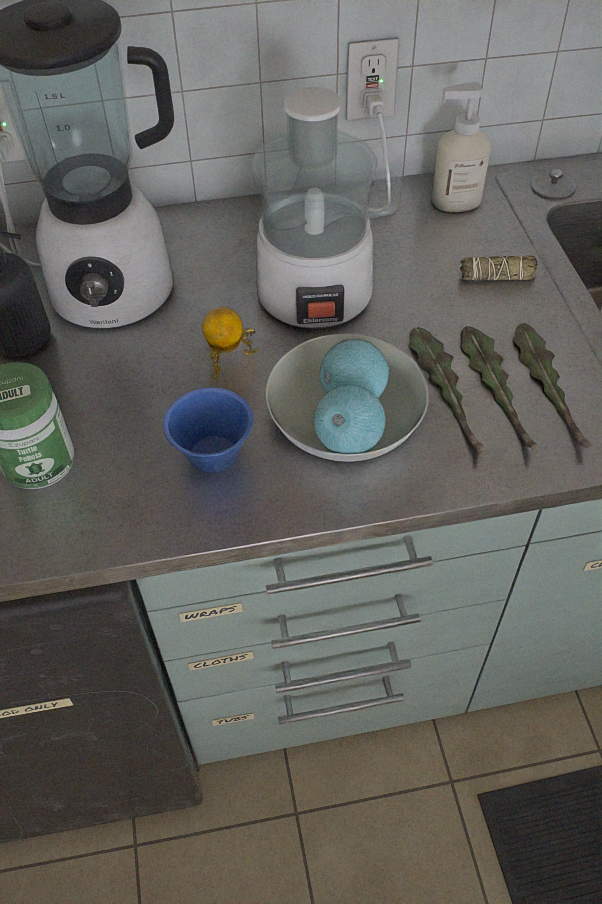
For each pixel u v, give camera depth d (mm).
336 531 926
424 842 1574
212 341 1035
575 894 1511
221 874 1545
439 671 1393
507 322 1122
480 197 1263
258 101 1187
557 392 1038
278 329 1119
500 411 1026
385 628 1128
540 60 1218
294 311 1092
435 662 1361
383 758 1672
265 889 1528
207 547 913
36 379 900
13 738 1187
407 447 994
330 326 1111
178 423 967
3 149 1130
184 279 1183
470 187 1235
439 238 1232
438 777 1648
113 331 1121
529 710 1728
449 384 1048
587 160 1350
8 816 1431
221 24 1094
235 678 1264
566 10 1166
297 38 1128
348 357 974
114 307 1086
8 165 1189
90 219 1016
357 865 1551
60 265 1045
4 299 1002
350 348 980
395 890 1524
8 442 893
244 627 1144
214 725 1386
